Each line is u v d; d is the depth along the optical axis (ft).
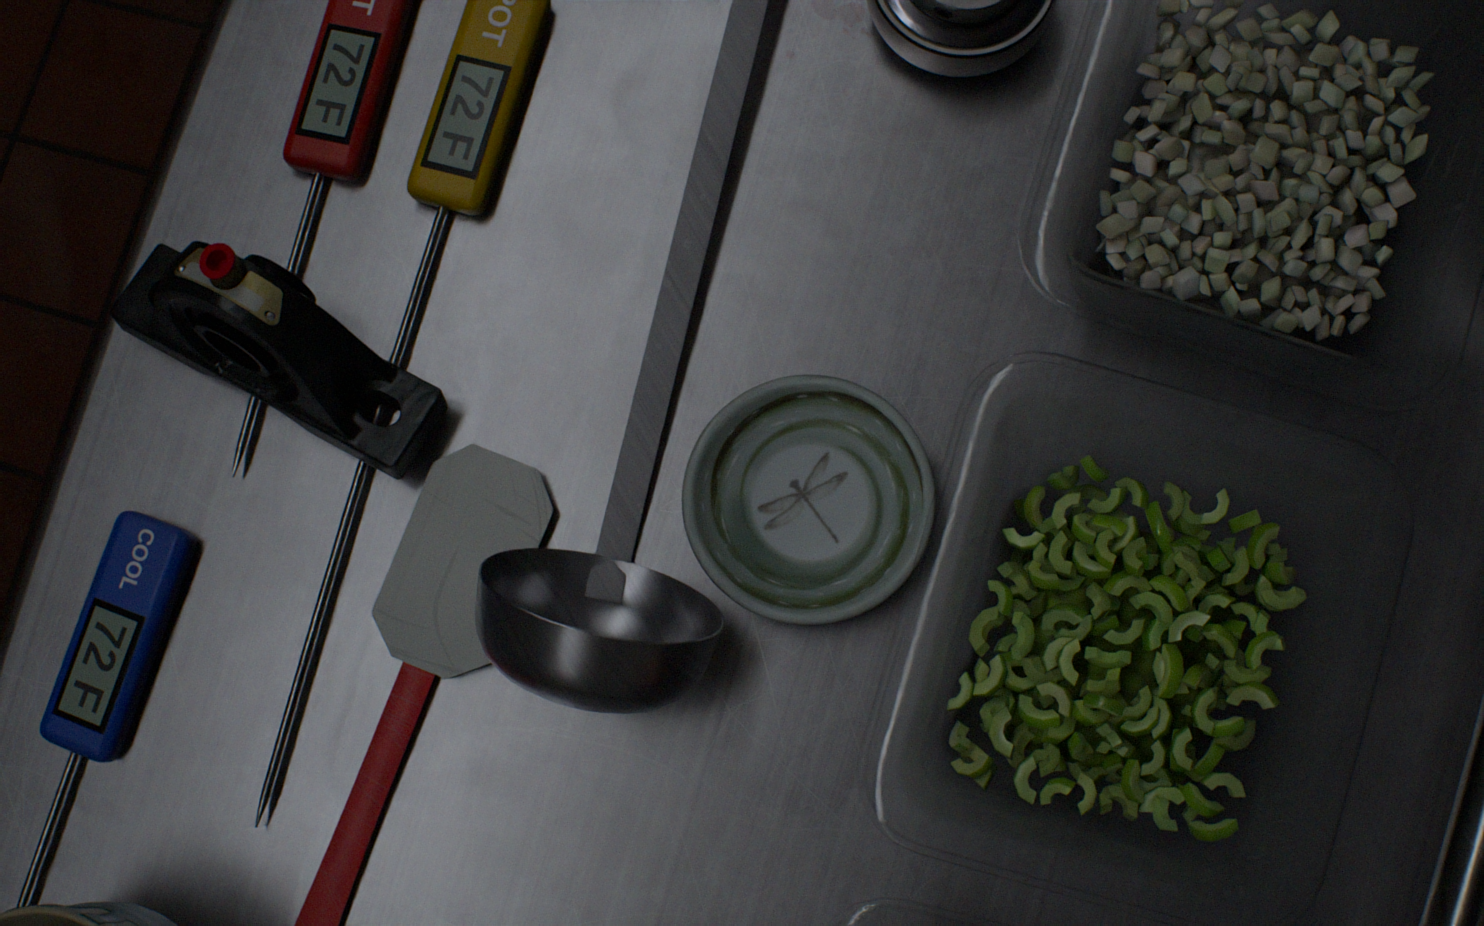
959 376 2.301
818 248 2.332
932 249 2.326
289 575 2.299
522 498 2.272
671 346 2.282
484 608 2.054
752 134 2.358
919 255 2.326
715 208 2.292
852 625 2.260
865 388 2.228
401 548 2.270
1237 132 2.062
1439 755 2.205
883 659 2.253
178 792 2.264
